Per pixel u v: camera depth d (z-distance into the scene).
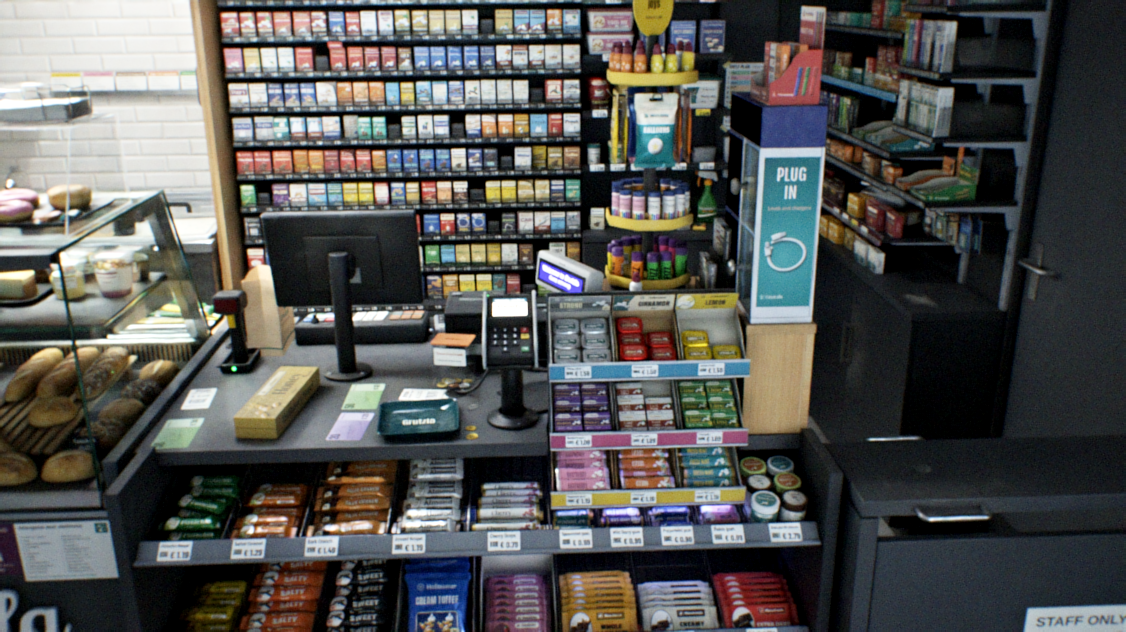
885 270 3.462
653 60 1.923
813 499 1.909
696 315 1.969
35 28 4.185
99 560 1.940
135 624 1.838
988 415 3.132
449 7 4.107
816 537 1.868
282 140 3.874
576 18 3.783
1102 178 2.544
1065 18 2.698
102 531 1.919
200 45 3.598
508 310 2.009
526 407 2.109
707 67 4.226
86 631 1.991
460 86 3.846
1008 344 3.021
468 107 3.866
